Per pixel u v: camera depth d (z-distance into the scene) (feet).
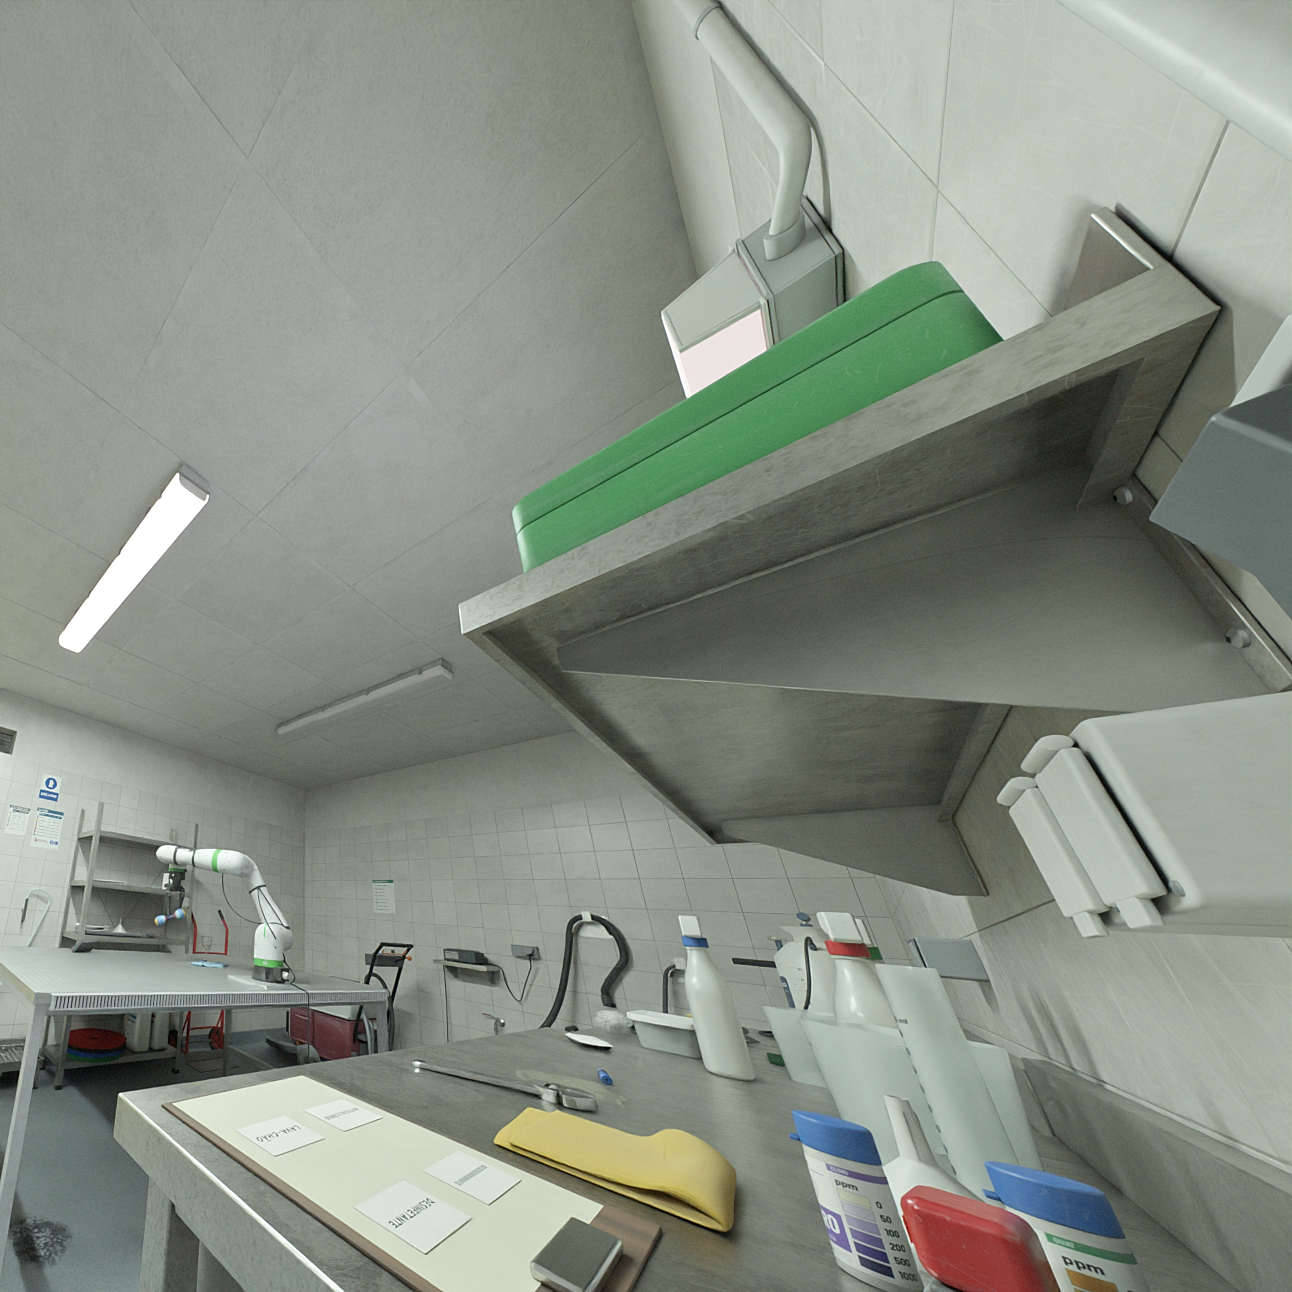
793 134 1.158
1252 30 0.375
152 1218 1.342
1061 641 0.708
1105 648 0.680
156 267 3.466
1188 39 0.400
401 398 4.162
